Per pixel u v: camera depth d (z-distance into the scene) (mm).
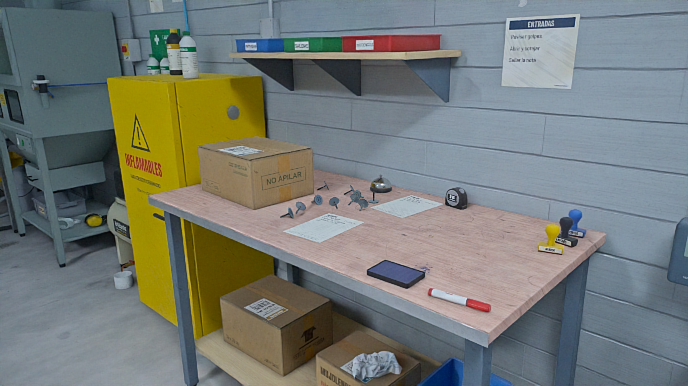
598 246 1404
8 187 3761
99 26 3191
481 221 1549
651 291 1403
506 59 1535
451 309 1042
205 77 2274
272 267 2605
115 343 2450
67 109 3144
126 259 3277
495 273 1201
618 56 1330
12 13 2856
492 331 971
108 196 4056
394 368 1652
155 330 2552
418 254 1315
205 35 2621
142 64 3160
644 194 1360
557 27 1416
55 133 3120
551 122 1486
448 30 1650
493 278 1176
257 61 2056
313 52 1698
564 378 1557
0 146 3654
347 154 2095
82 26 3121
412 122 1829
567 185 1495
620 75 1336
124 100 2305
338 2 1947
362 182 2009
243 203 1732
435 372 1634
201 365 2265
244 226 1542
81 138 3295
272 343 1889
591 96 1396
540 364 1690
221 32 2515
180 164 2115
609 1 1318
